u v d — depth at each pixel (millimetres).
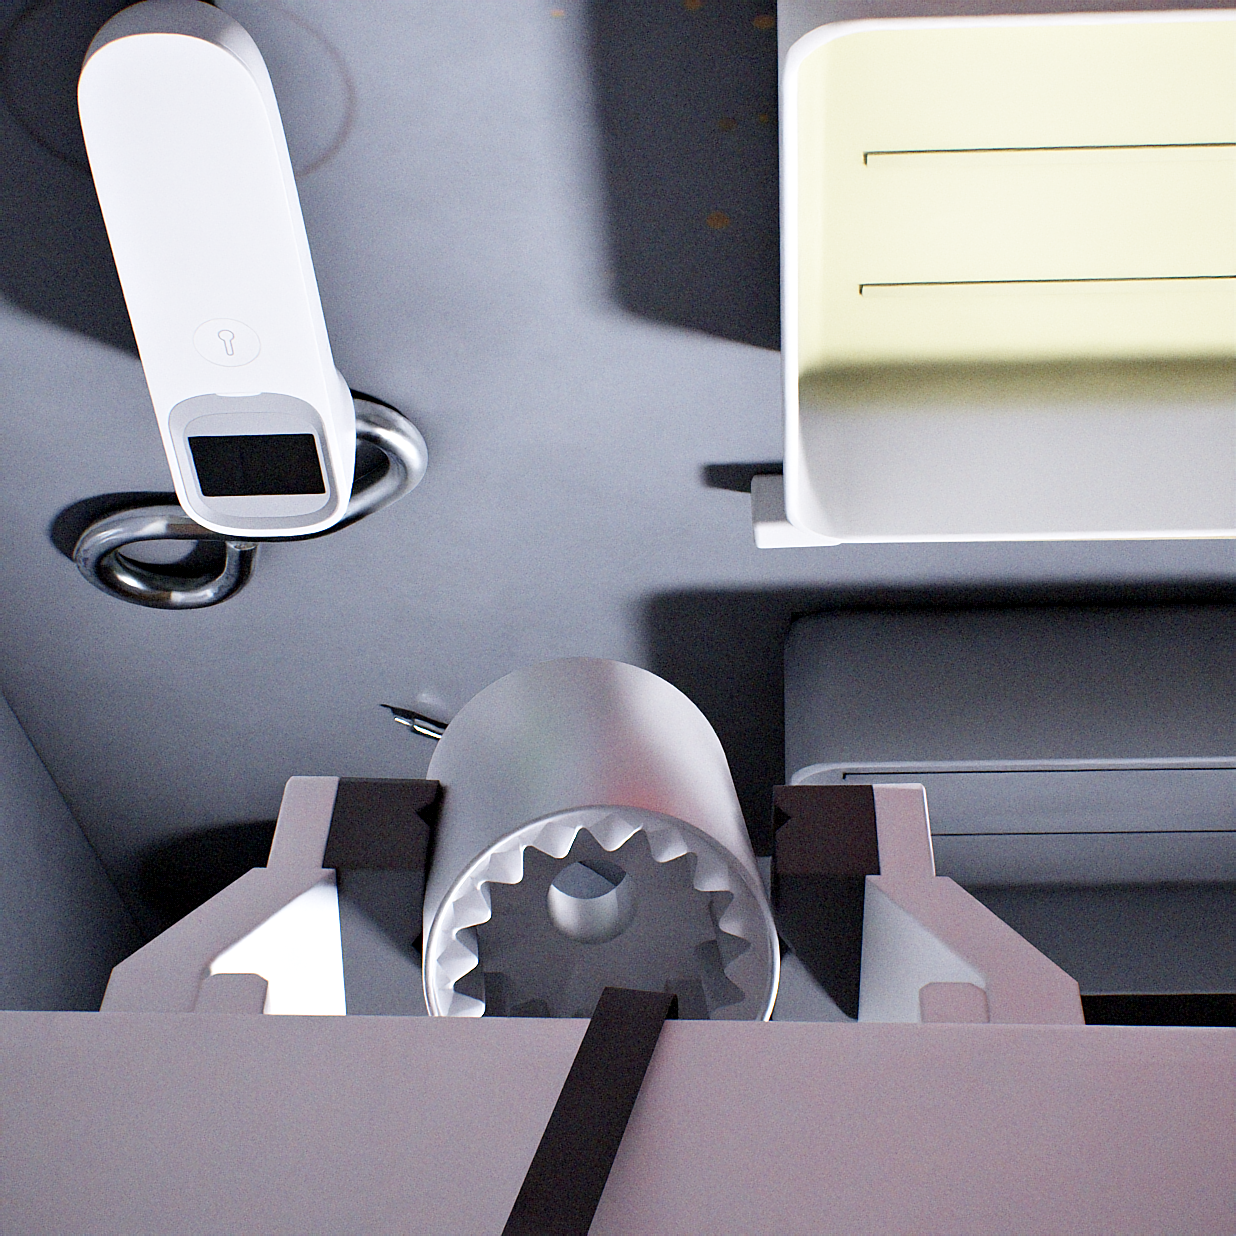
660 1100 210
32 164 564
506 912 258
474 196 573
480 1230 198
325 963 254
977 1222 199
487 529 697
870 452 613
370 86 542
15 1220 199
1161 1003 1001
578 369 631
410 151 560
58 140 557
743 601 730
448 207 576
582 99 545
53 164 564
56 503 686
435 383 637
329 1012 257
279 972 247
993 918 244
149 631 747
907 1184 203
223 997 233
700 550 706
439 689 777
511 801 245
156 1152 205
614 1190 202
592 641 751
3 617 740
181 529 680
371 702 785
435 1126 208
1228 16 449
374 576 719
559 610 735
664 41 529
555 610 735
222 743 810
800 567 713
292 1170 204
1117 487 605
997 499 605
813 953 255
